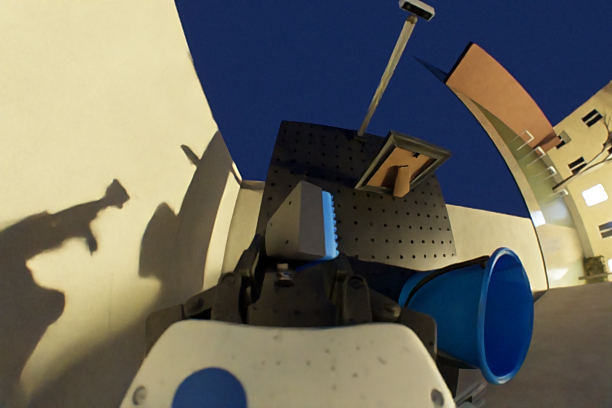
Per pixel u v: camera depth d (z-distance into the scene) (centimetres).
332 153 56.2
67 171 12.5
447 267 23.5
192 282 63.2
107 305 20.0
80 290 14.0
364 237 44.4
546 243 154.4
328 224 9.8
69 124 10.9
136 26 15.0
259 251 9.5
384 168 39.7
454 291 21.5
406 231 46.6
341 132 61.9
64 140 10.7
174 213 51.7
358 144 60.0
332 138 59.6
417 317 5.8
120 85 19.3
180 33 29.1
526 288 15.6
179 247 55.1
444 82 419.6
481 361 10.3
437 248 45.2
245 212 118.0
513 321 15.6
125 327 23.5
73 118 11.3
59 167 10.7
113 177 24.5
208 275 79.7
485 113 394.5
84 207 17.1
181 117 46.5
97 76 12.9
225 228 103.9
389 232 45.9
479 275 18.3
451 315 19.4
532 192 223.1
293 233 8.9
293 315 34.1
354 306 6.1
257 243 9.9
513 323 15.4
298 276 38.3
